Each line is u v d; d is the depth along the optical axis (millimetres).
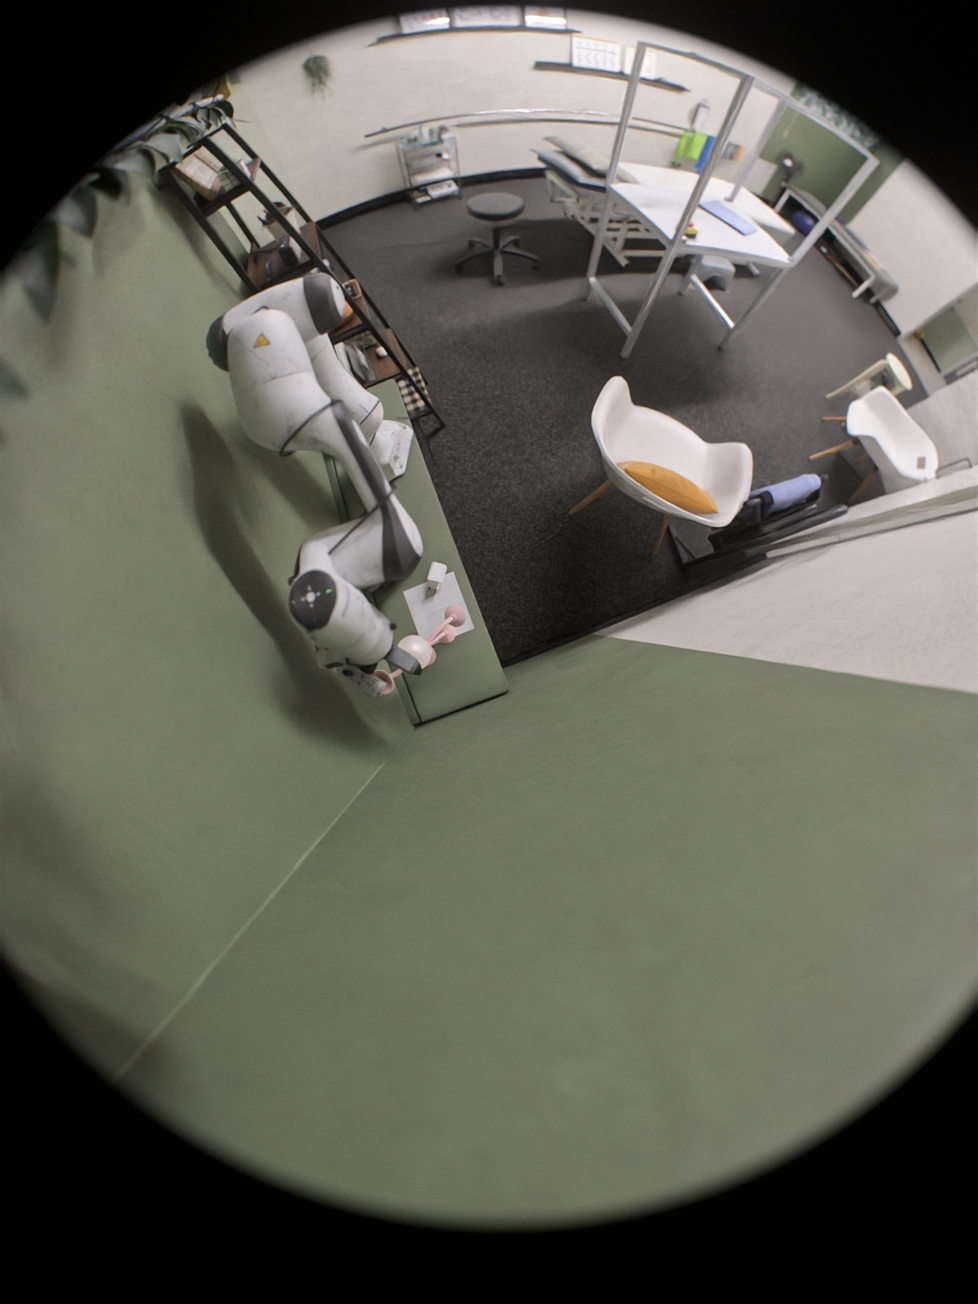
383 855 344
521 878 247
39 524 132
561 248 1763
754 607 791
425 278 1762
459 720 910
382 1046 101
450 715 1014
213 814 269
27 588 118
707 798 250
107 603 217
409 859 323
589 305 1761
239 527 496
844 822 142
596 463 1758
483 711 914
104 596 214
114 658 213
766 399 1760
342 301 367
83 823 119
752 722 325
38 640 126
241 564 480
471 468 1757
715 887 160
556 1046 93
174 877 182
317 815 443
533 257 1655
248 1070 58
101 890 103
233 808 301
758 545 1110
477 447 1758
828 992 54
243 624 447
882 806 128
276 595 562
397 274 1763
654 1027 87
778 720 300
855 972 53
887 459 1195
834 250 1683
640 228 1553
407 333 1760
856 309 1766
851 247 1242
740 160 1136
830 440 1759
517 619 1755
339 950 194
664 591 1756
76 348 130
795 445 1759
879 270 1175
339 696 666
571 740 508
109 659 207
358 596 442
